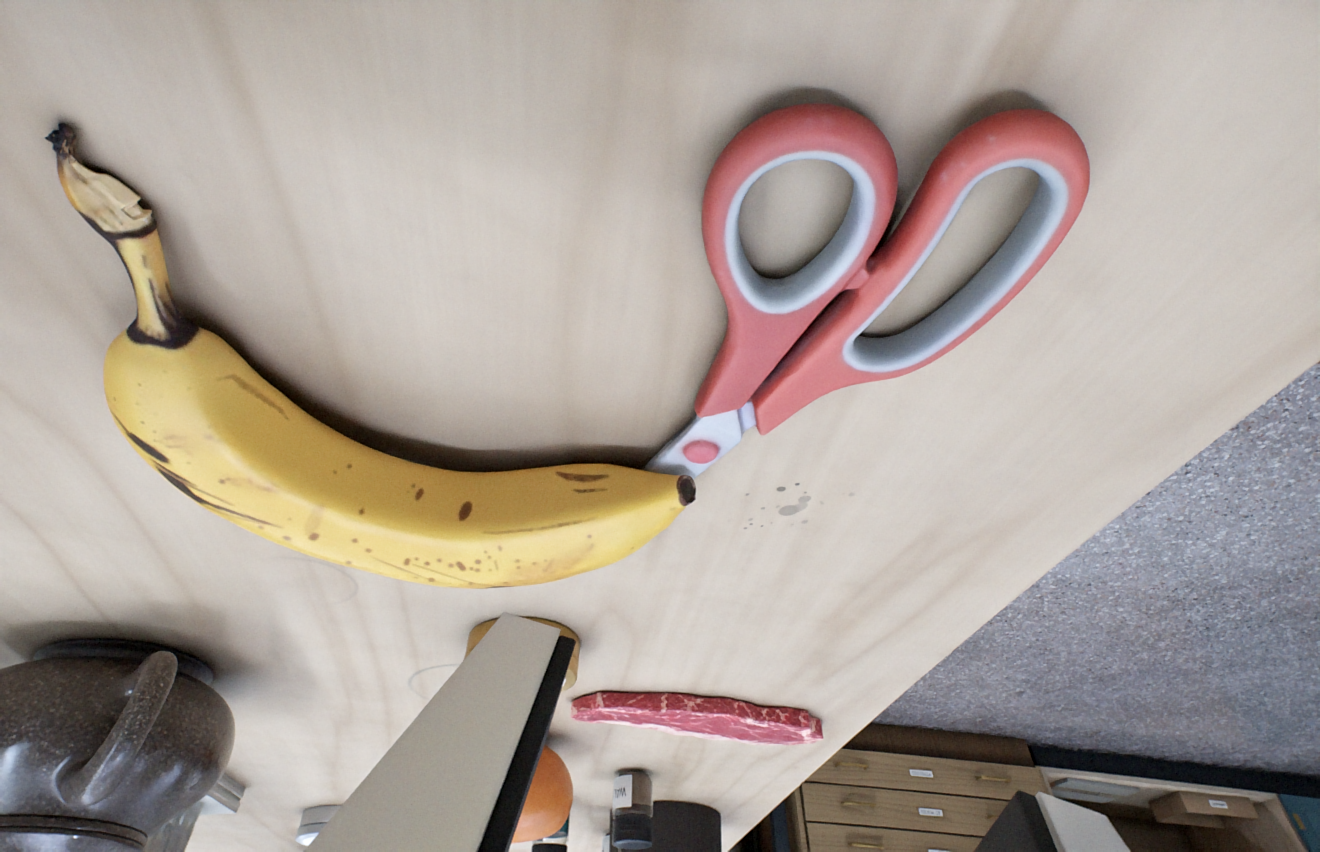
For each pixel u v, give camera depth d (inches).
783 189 6.45
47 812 11.99
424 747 2.54
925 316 7.57
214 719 13.58
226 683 15.38
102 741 12.17
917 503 10.21
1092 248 6.95
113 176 6.52
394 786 2.39
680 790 21.86
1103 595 84.12
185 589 12.27
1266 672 98.05
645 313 7.55
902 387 8.39
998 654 97.28
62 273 7.33
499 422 8.95
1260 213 6.70
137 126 6.17
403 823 2.30
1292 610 85.23
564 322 7.66
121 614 12.92
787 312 6.92
